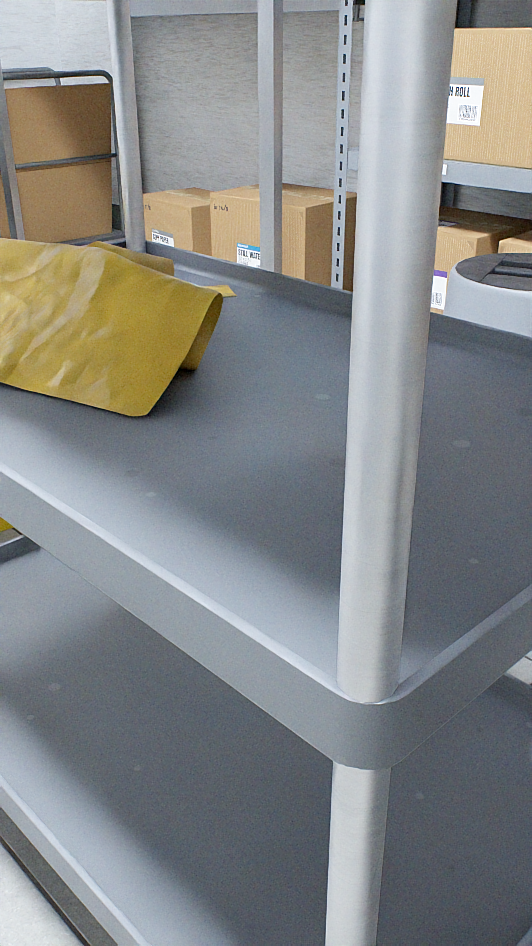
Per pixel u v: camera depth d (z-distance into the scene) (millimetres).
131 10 2956
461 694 374
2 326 755
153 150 3226
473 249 1872
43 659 925
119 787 768
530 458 568
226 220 2510
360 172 249
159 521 499
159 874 688
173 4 2799
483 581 442
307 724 360
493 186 1750
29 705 862
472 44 1706
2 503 526
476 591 434
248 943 636
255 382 694
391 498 290
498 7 2091
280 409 644
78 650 938
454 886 677
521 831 722
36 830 709
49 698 871
